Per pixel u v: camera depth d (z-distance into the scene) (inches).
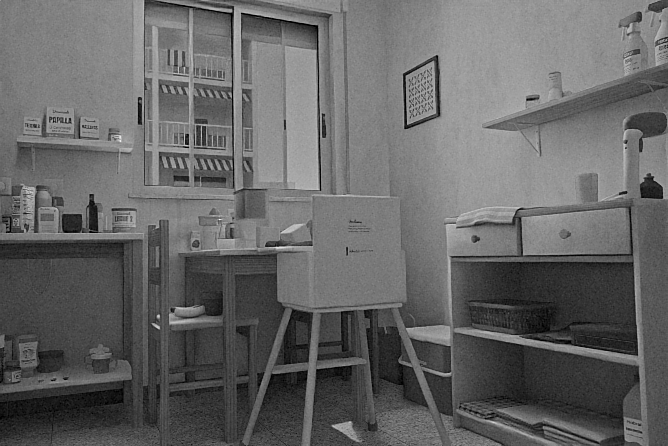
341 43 135.26
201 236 111.52
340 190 132.70
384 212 72.85
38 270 104.63
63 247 104.47
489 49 105.95
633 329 66.70
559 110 85.44
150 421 94.90
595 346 68.17
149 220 113.70
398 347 118.88
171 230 115.44
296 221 127.42
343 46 135.45
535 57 95.48
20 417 100.41
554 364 90.34
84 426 94.15
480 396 92.00
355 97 136.00
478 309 92.92
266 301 123.21
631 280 78.09
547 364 91.66
